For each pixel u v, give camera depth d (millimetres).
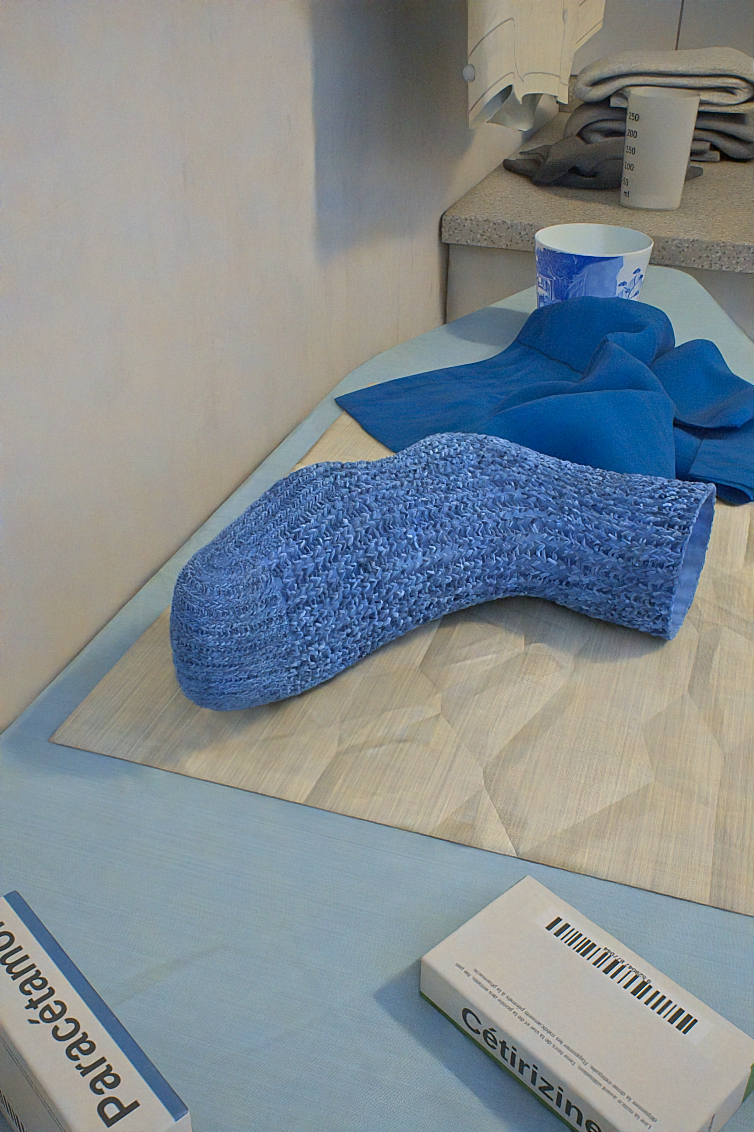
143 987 347
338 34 763
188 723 454
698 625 519
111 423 566
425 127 995
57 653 555
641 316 727
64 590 551
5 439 483
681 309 912
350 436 693
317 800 417
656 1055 308
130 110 532
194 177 604
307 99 731
